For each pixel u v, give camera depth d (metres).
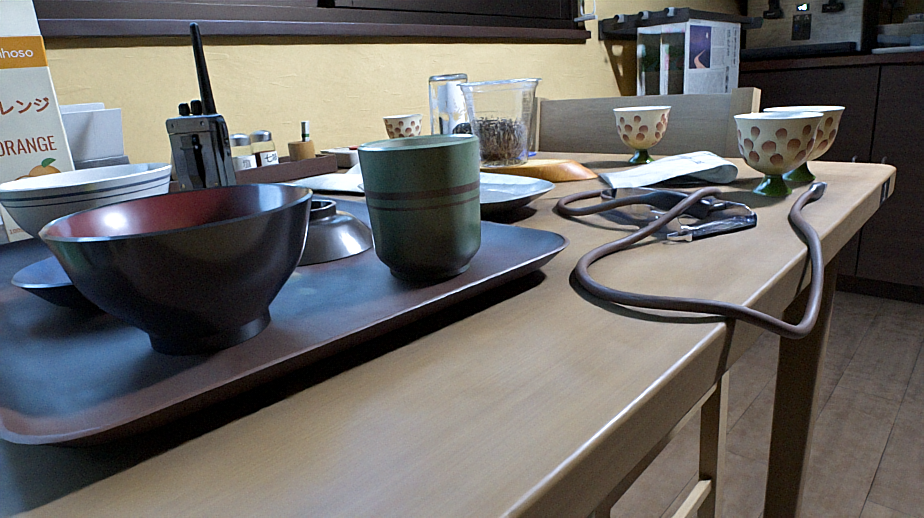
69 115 0.613
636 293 0.273
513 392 0.210
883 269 1.957
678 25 1.611
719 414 0.886
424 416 0.199
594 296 0.296
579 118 0.989
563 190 0.585
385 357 0.245
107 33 0.725
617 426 0.188
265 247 0.230
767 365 1.642
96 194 0.369
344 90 1.019
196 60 0.610
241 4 0.924
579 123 0.991
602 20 1.567
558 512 0.168
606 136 0.964
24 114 0.506
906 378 1.512
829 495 1.124
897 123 1.820
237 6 0.879
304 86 0.962
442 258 0.309
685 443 1.326
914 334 1.750
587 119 0.981
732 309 0.255
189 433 0.198
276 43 0.914
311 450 0.184
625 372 0.218
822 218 0.411
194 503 0.162
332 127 1.014
